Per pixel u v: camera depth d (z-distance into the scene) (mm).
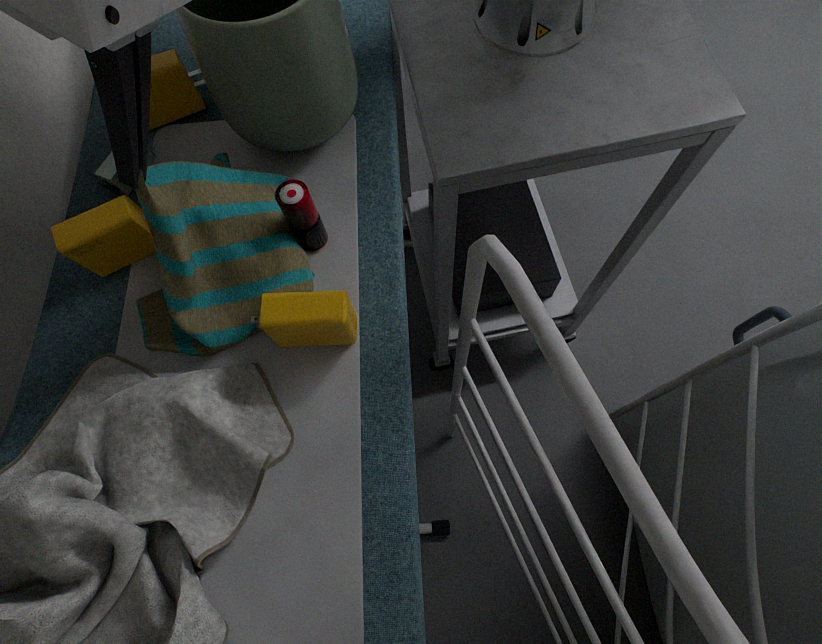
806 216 1481
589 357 1354
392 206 504
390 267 478
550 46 612
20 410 443
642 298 1411
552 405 1311
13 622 356
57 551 353
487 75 613
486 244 329
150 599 363
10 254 543
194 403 397
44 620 357
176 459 404
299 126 469
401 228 501
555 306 1180
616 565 1167
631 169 1574
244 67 408
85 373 450
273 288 440
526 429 441
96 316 474
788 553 701
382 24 602
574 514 413
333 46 434
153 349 448
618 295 1418
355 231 493
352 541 389
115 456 402
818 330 605
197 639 348
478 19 638
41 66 622
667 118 575
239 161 533
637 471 262
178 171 398
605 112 583
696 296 1405
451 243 705
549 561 1176
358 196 510
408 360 448
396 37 684
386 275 475
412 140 1660
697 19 1791
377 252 485
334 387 435
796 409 648
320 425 423
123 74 260
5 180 550
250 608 375
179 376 426
